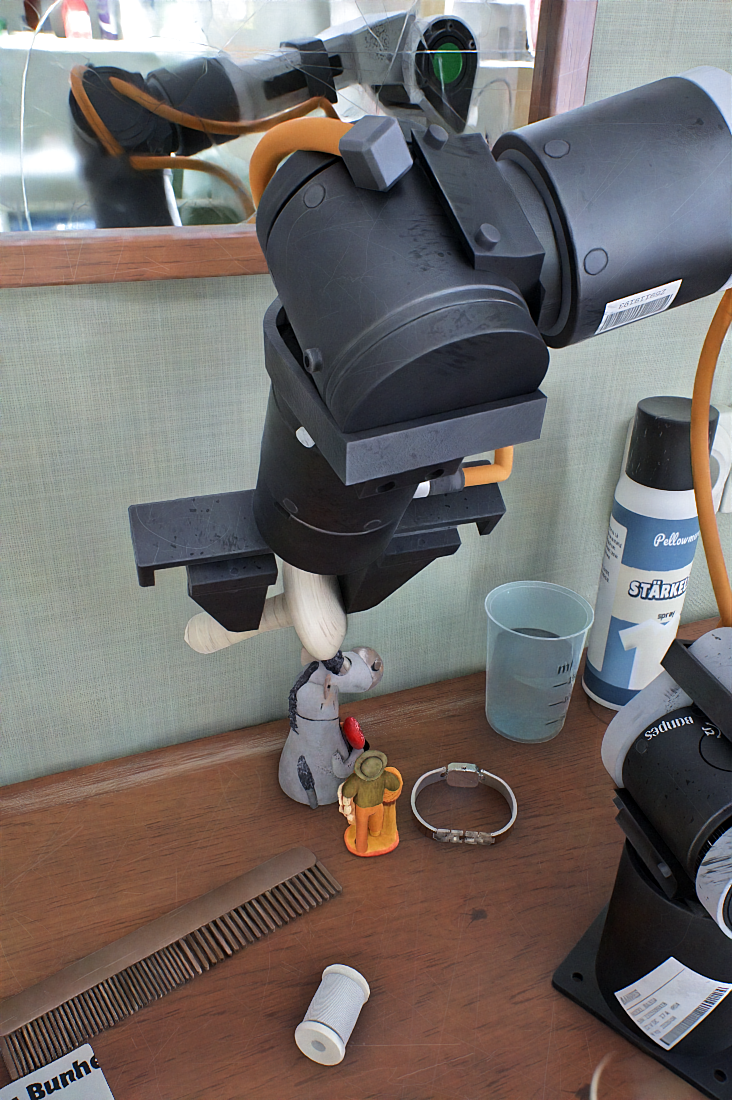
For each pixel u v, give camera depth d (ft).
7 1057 1.337
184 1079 1.323
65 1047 1.350
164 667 1.913
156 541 1.105
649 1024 1.352
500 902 1.604
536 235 0.734
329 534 1.025
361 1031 1.390
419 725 2.019
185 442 1.698
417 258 0.694
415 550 1.208
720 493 2.226
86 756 1.942
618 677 2.042
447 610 2.143
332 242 0.719
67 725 1.888
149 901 1.590
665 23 1.681
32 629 1.756
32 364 1.531
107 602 1.791
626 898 1.327
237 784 1.845
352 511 0.969
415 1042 1.377
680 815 1.200
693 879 1.199
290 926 1.551
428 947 1.521
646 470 1.824
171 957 1.495
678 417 1.775
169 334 1.594
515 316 0.701
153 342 1.590
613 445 2.102
